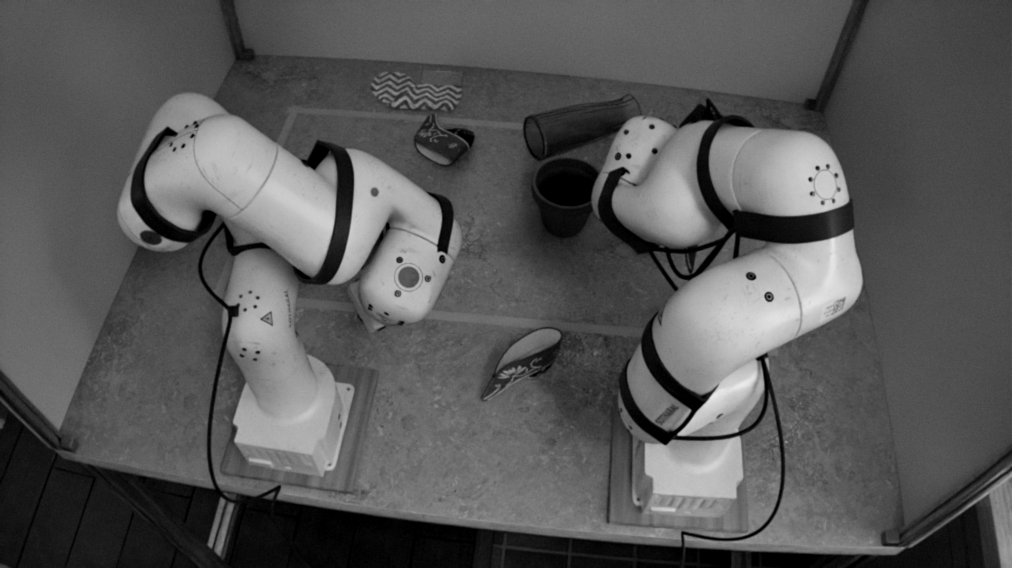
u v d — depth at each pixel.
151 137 0.649
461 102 1.412
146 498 1.198
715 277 0.570
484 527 0.965
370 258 0.810
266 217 0.615
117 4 1.017
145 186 0.598
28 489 1.798
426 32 1.419
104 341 1.081
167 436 0.994
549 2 1.337
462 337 1.105
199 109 0.678
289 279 0.820
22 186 0.860
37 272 0.913
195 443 0.990
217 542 1.553
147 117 1.166
